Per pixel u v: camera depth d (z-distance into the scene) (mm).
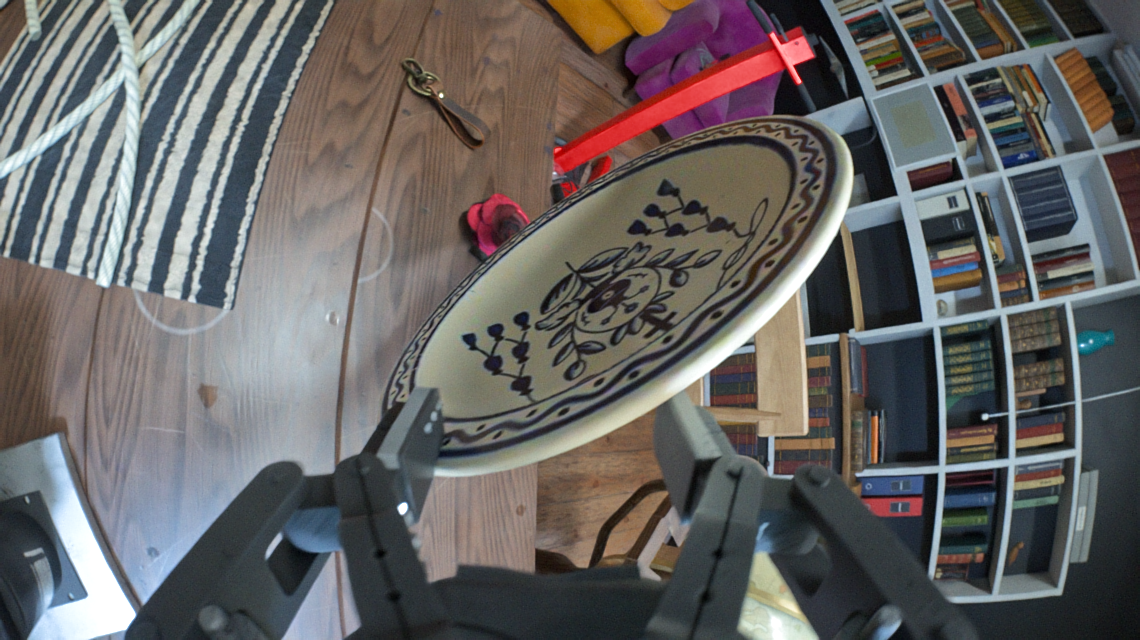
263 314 262
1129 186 577
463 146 406
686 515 98
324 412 283
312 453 270
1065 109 856
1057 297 886
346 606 256
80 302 159
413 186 363
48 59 113
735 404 1776
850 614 54
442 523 330
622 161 1872
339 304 305
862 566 55
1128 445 575
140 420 184
